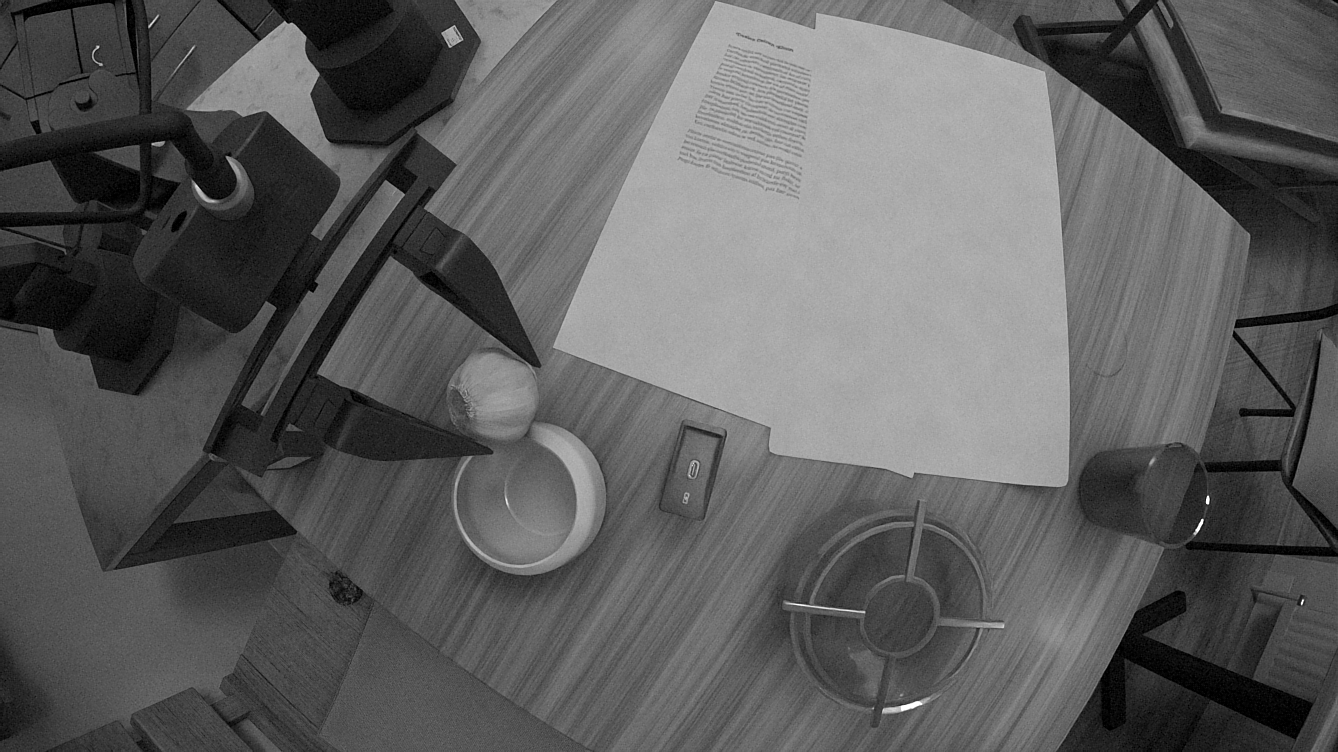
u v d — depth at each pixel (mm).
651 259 348
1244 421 1078
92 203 397
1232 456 1065
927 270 349
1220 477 1058
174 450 413
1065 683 311
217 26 835
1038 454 325
